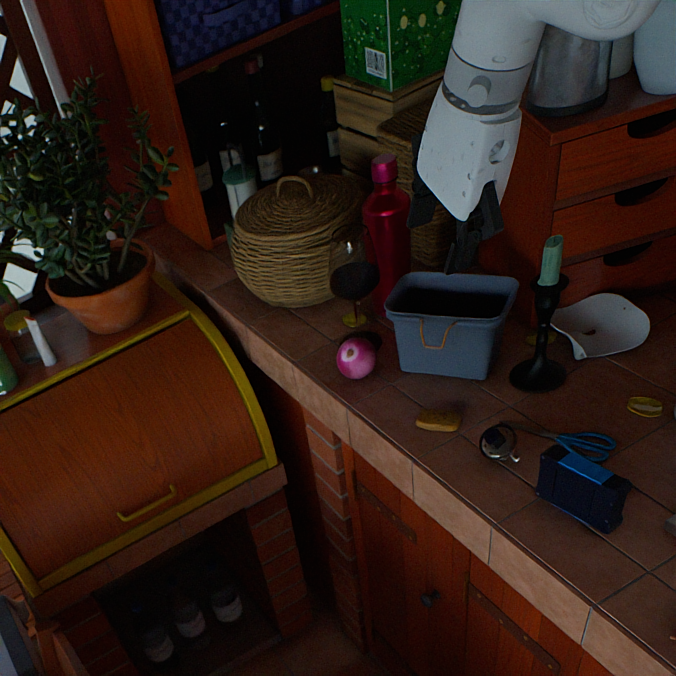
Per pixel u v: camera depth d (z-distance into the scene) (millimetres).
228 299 1689
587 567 1035
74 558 1690
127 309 1656
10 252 1799
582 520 1081
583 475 1027
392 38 1448
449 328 1229
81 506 1632
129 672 2068
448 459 1223
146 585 2560
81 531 1657
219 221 1897
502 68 634
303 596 2230
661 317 1319
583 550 1054
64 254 1518
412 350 1337
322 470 1717
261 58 1792
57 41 1640
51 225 1317
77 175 1428
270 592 2135
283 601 2194
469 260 801
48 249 1515
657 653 935
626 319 1304
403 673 2033
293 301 1569
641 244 1410
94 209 1491
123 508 1671
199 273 1793
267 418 1938
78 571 1712
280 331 1563
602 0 559
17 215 1376
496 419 1255
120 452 1628
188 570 2558
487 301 1291
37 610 1726
